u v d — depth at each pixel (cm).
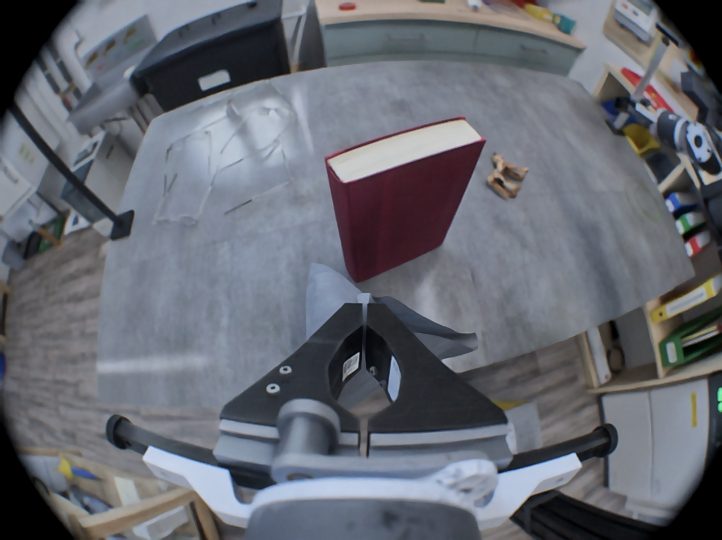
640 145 67.7
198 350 39.3
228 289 42.9
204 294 42.6
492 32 82.0
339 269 43.8
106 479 69.4
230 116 59.2
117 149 126.0
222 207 48.8
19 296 125.0
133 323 40.7
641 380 70.5
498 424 7.4
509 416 62.5
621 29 51.8
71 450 80.0
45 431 86.1
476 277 43.0
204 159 53.9
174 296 42.5
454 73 64.5
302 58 129.0
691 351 50.9
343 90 60.9
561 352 112.2
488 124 56.2
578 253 44.3
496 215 47.1
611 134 58.7
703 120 13.1
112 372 37.1
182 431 101.2
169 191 51.1
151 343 39.4
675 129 18.5
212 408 106.2
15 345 107.4
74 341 114.2
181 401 36.1
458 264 43.8
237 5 83.9
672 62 36.8
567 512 22.6
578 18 71.8
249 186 50.3
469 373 111.3
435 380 9.4
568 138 56.0
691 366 47.1
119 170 130.3
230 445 6.6
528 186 49.7
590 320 39.6
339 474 5.2
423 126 25.0
